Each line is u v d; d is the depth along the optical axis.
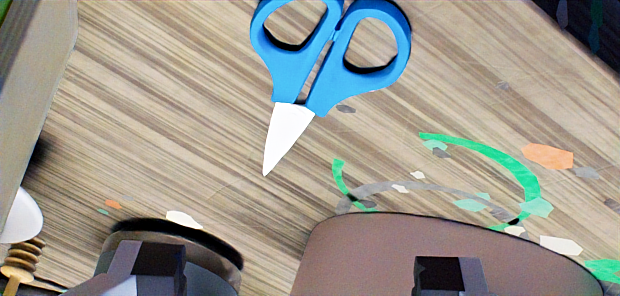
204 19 0.350
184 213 0.505
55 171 0.494
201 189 0.476
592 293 0.462
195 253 0.512
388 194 0.439
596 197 0.403
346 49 0.348
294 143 0.416
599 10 0.335
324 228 0.470
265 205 0.476
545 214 0.424
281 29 0.346
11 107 0.302
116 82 0.403
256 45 0.346
